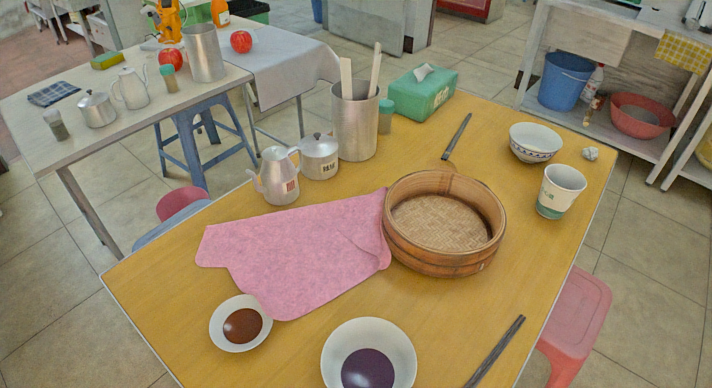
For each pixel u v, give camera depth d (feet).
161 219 4.392
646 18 5.333
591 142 2.939
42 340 3.850
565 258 2.035
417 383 1.522
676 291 4.602
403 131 2.960
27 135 2.850
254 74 3.717
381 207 2.214
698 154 5.887
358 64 9.679
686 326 4.201
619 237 5.335
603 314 2.744
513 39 11.679
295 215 2.189
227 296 1.805
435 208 2.233
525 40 11.682
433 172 2.217
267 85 3.915
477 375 1.534
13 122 3.019
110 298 4.346
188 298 1.787
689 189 6.257
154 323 1.676
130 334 4.016
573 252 2.068
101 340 3.931
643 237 5.342
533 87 7.757
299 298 1.802
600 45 5.695
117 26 6.676
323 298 1.805
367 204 2.257
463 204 2.258
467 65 9.862
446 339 1.672
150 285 1.831
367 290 1.855
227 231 2.087
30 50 10.995
